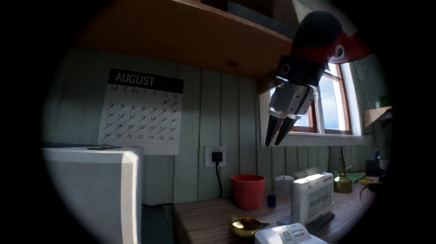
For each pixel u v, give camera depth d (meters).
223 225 0.335
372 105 1.322
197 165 0.549
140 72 0.507
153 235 0.280
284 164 0.719
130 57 0.506
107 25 0.349
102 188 0.080
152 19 0.346
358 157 1.040
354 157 1.011
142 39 0.422
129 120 0.469
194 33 0.404
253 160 0.641
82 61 0.434
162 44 0.450
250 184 0.422
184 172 0.520
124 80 0.478
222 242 0.267
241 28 0.383
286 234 0.199
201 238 0.280
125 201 0.086
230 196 0.548
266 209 0.426
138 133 0.475
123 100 0.470
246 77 0.684
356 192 0.509
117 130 0.451
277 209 0.422
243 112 0.656
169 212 0.486
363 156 1.083
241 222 0.318
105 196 0.080
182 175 0.516
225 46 0.464
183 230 0.325
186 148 0.535
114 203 0.081
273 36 0.408
